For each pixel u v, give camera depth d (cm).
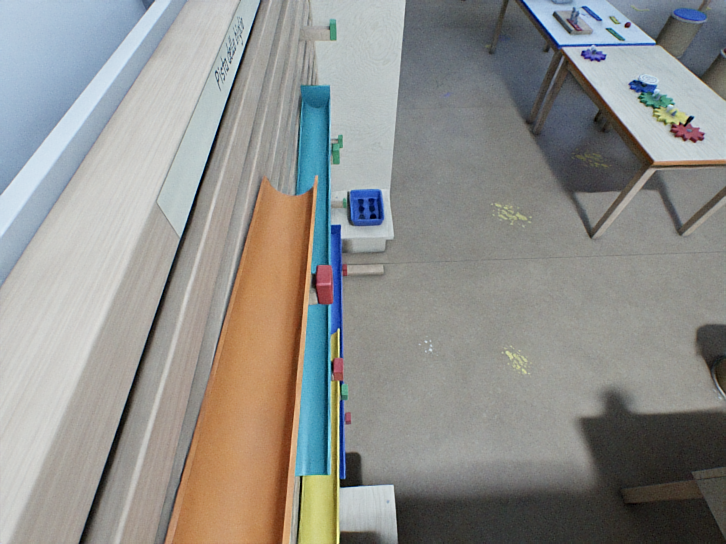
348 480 132.6
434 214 212.4
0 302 12.8
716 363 157.7
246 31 31.7
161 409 16.0
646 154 158.1
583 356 160.8
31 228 14.7
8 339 12.0
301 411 42.9
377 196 133.5
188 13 28.2
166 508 17.7
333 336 71.3
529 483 132.1
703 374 156.1
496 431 142.5
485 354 161.3
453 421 144.7
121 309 13.5
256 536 17.4
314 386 44.5
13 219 13.9
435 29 365.1
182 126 19.2
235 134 27.8
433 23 373.8
